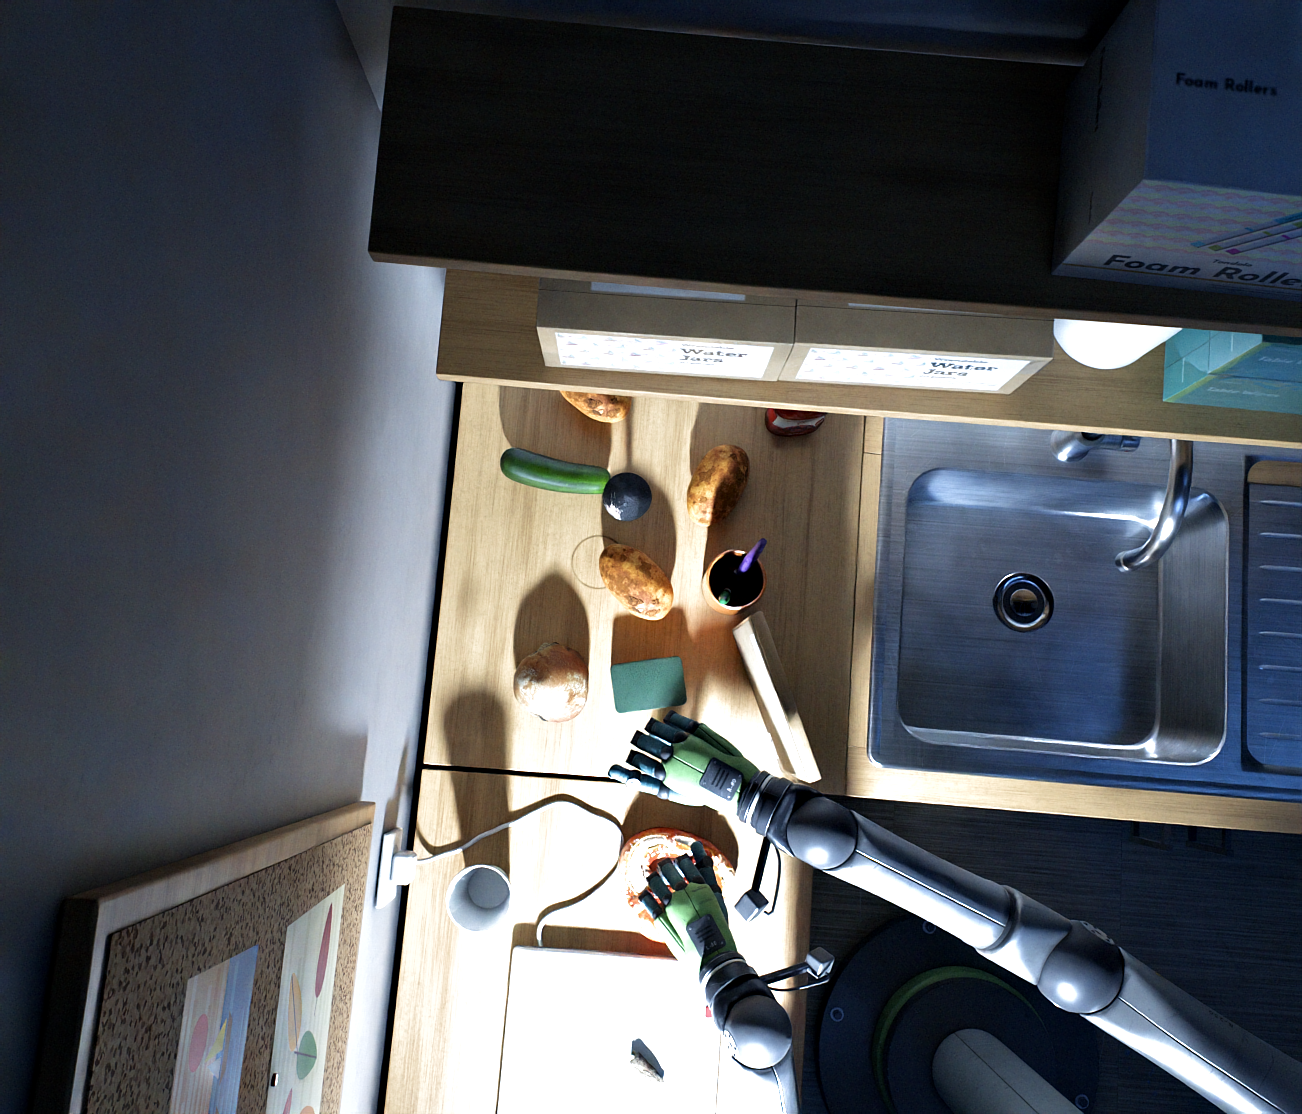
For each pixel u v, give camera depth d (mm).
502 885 1618
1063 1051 2441
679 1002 1591
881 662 1676
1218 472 1727
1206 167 796
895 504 1707
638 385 1290
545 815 1637
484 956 1611
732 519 1700
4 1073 590
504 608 1673
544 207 957
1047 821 2548
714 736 1352
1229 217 834
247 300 838
